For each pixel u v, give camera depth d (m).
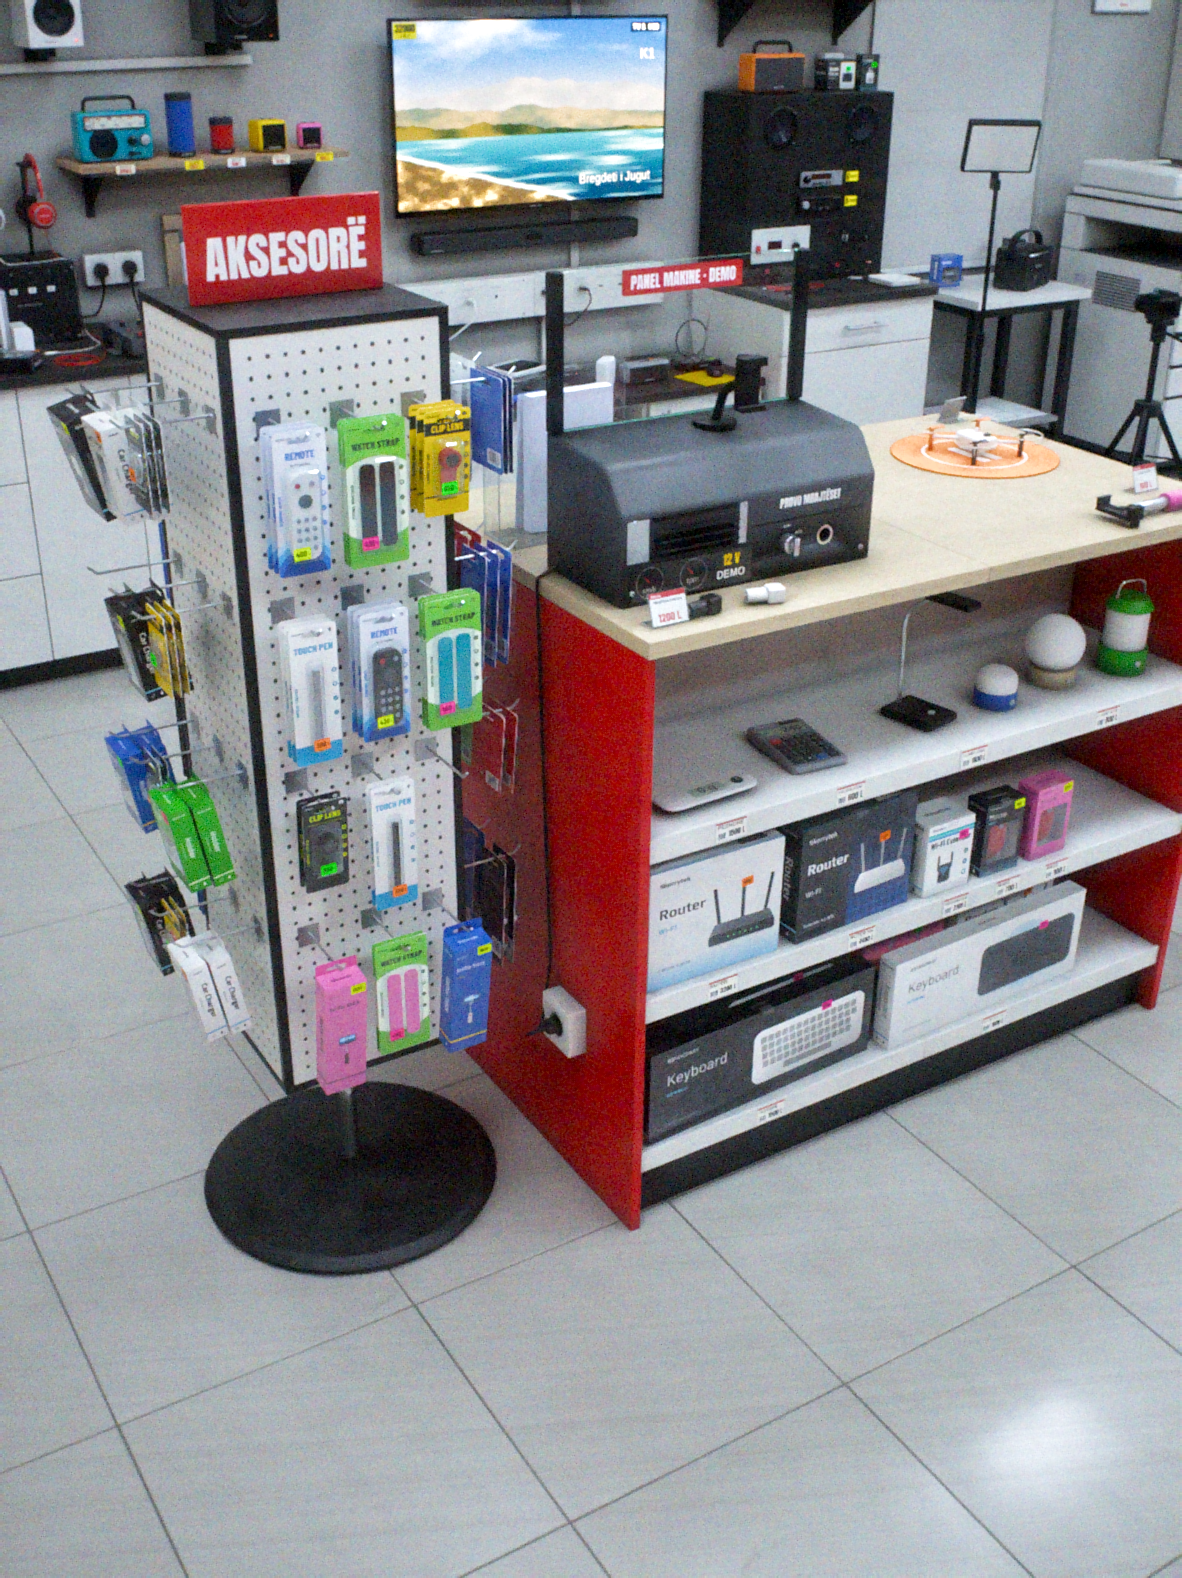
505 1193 2.693
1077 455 2.982
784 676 2.788
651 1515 2.135
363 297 2.090
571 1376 2.346
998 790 2.771
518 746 2.555
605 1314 2.455
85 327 4.645
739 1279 2.522
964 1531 2.114
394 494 2.004
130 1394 2.306
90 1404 2.288
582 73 5.081
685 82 5.397
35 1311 2.444
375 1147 2.732
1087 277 6.323
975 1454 2.225
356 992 2.235
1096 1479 2.187
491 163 5.042
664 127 5.304
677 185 5.533
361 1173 2.675
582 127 5.153
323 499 1.963
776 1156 2.781
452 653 2.138
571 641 2.334
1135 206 6.053
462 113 4.930
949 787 3.079
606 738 2.312
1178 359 6.090
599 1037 2.547
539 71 5.005
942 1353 2.389
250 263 2.045
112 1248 2.568
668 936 2.443
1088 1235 2.612
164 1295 2.479
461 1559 2.073
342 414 2.031
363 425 1.949
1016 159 5.442
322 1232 2.564
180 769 4.064
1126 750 3.067
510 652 2.505
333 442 2.042
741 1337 2.415
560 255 5.408
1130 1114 2.885
